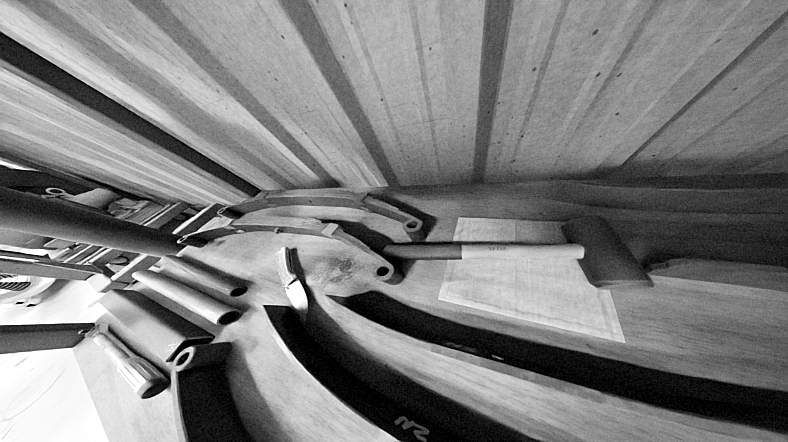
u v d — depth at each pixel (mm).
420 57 220
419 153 364
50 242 898
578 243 188
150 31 246
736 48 149
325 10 201
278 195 455
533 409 142
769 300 144
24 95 506
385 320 207
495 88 229
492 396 153
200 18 235
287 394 197
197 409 186
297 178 583
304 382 200
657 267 162
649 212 214
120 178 1101
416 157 376
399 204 358
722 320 144
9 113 587
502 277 212
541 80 214
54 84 307
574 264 199
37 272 665
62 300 1002
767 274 129
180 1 223
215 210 922
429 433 138
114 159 763
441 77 235
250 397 205
